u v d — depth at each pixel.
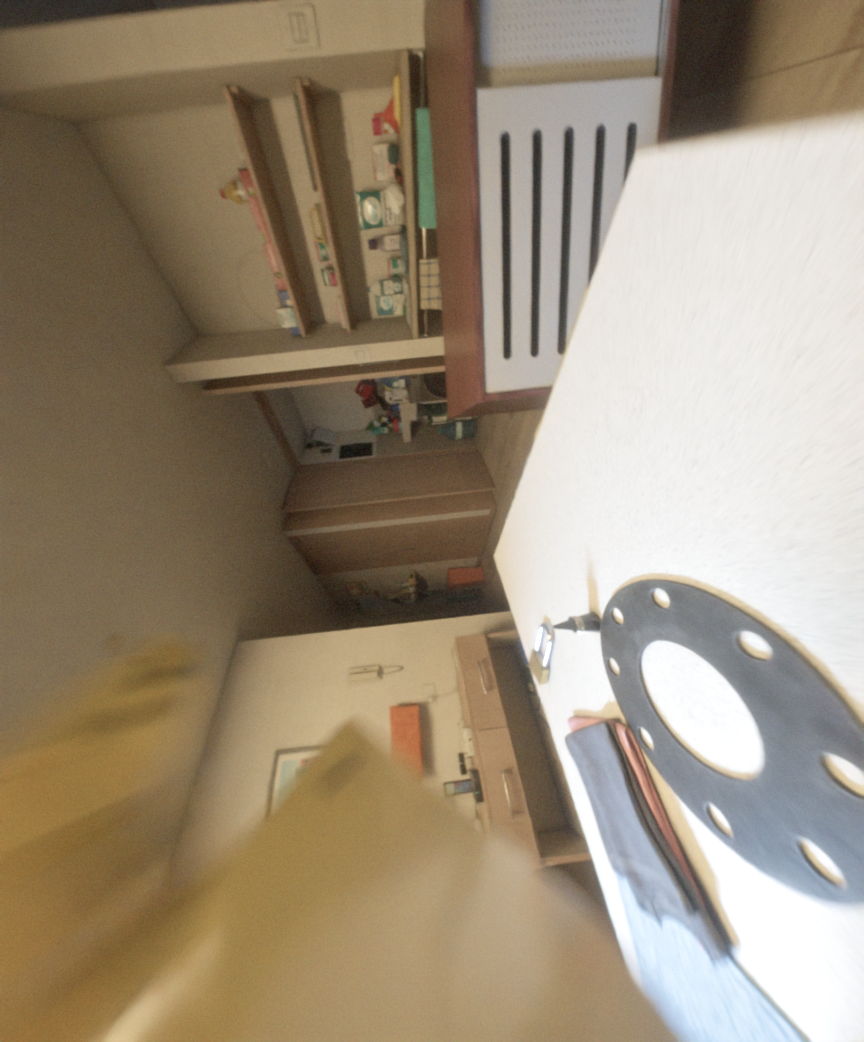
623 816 0.324
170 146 1.304
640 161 0.238
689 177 0.202
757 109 0.648
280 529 2.853
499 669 1.753
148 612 1.350
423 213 1.233
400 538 3.215
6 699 0.849
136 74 0.899
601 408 0.319
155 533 1.436
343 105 1.263
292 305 1.600
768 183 0.161
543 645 0.535
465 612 5.286
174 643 0.082
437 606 5.220
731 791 0.212
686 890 0.245
